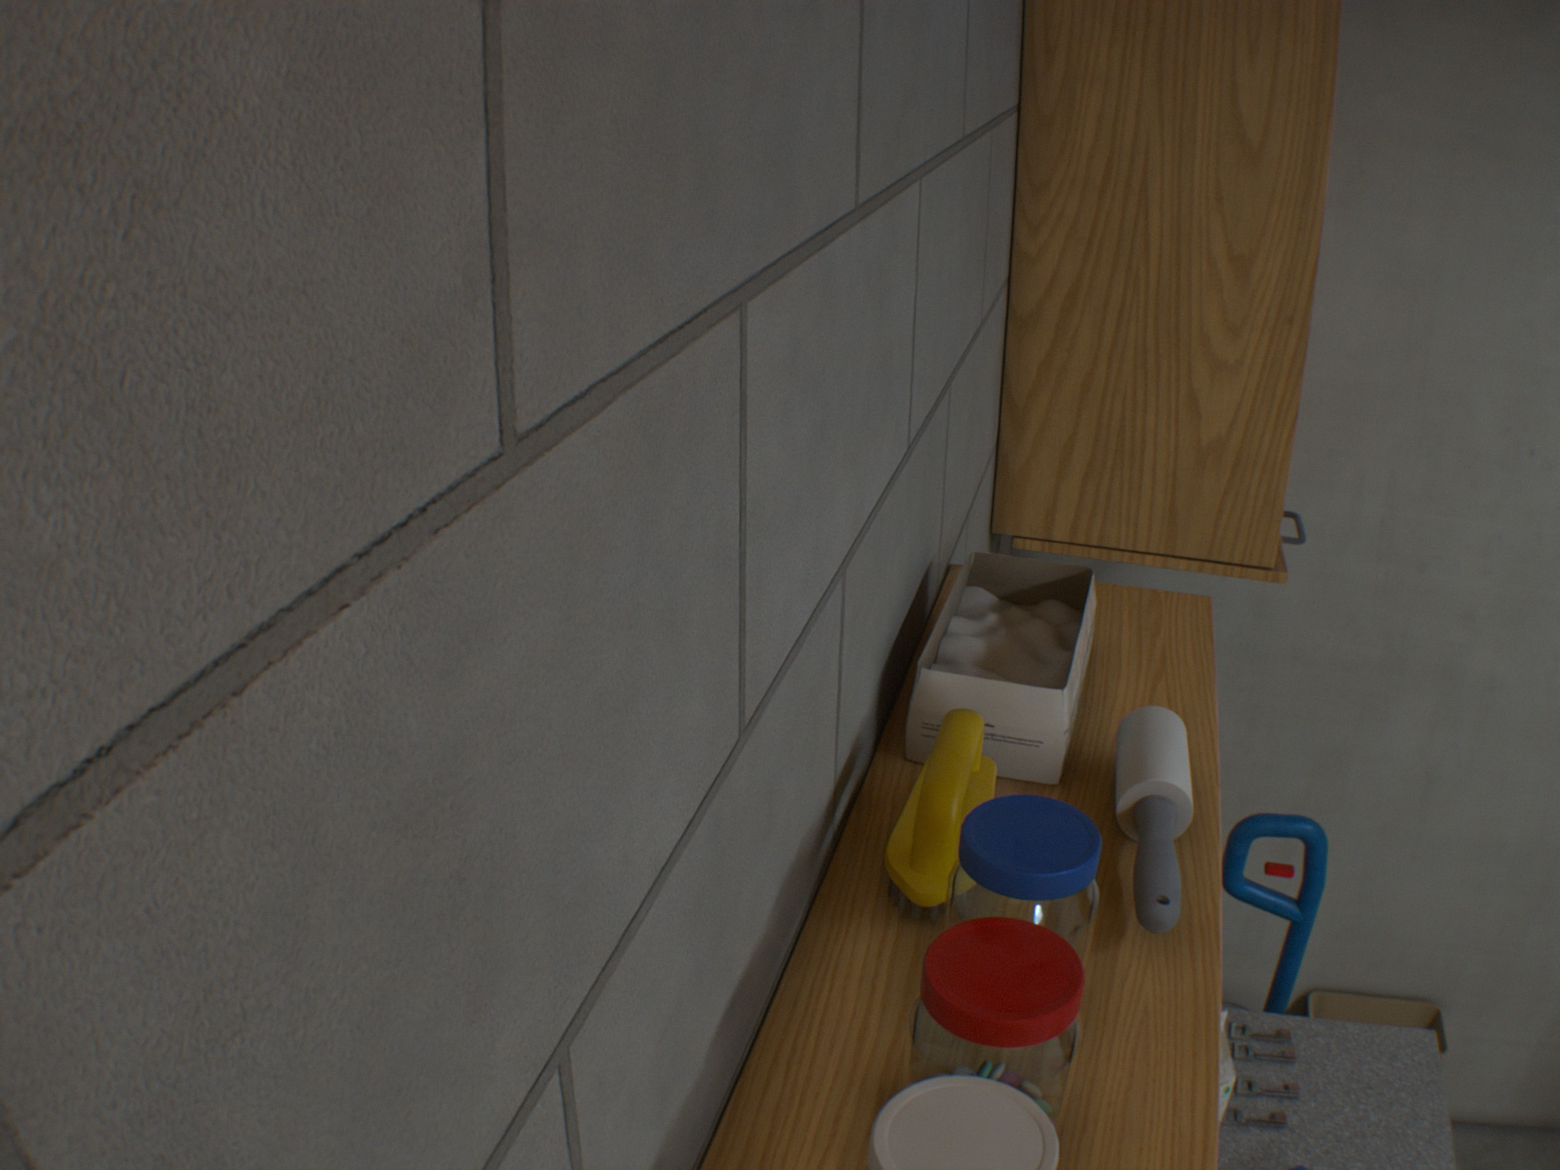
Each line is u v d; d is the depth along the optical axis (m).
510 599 0.344
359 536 0.269
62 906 0.189
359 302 0.256
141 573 0.203
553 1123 0.417
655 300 0.419
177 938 0.220
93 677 0.194
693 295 0.454
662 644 0.471
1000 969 0.589
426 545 0.297
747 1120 0.643
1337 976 2.240
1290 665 2.036
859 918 0.795
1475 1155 2.208
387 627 0.284
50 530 0.181
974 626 1.086
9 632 0.174
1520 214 1.663
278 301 0.230
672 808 0.506
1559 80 1.570
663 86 0.399
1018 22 1.369
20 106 0.160
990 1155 0.486
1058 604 1.111
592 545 0.395
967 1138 0.495
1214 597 2.028
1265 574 1.581
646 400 0.424
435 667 0.308
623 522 0.418
